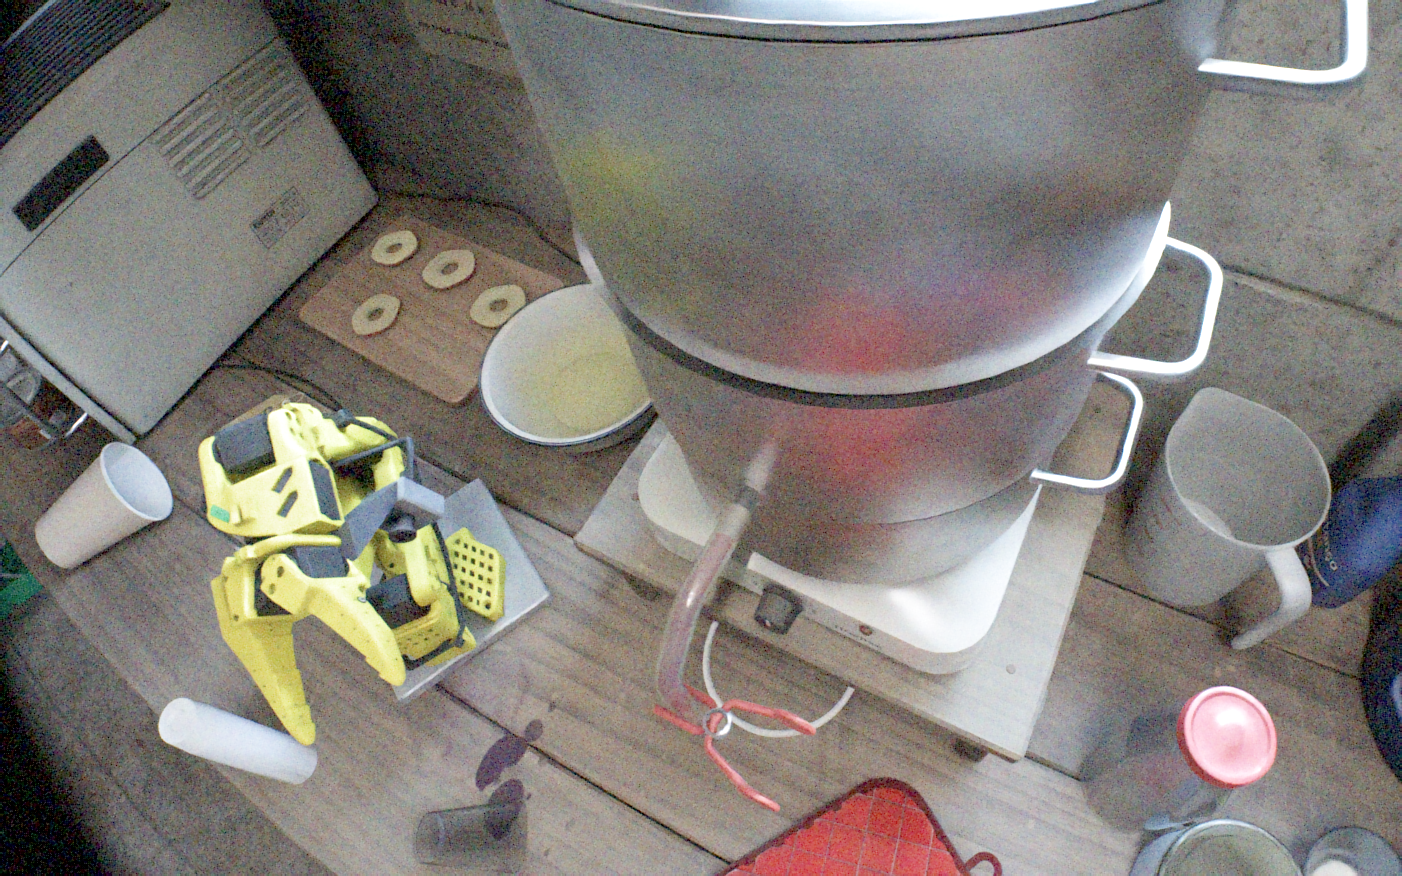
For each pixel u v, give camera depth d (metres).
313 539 0.380
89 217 0.624
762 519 0.397
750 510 0.346
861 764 0.564
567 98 0.207
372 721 0.588
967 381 0.269
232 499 0.379
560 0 0.168
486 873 0.524
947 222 0.203
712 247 0.222
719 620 0.523
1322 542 0.590
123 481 0.699
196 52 0.668
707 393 0.300
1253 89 0.202
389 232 0.899
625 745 0.577
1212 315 0.320
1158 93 0.196
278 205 0.809
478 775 0.563
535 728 0.584
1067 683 0.592
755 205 0.202
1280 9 0.417
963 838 0.532
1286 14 0.417
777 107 0.175
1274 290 0.565
